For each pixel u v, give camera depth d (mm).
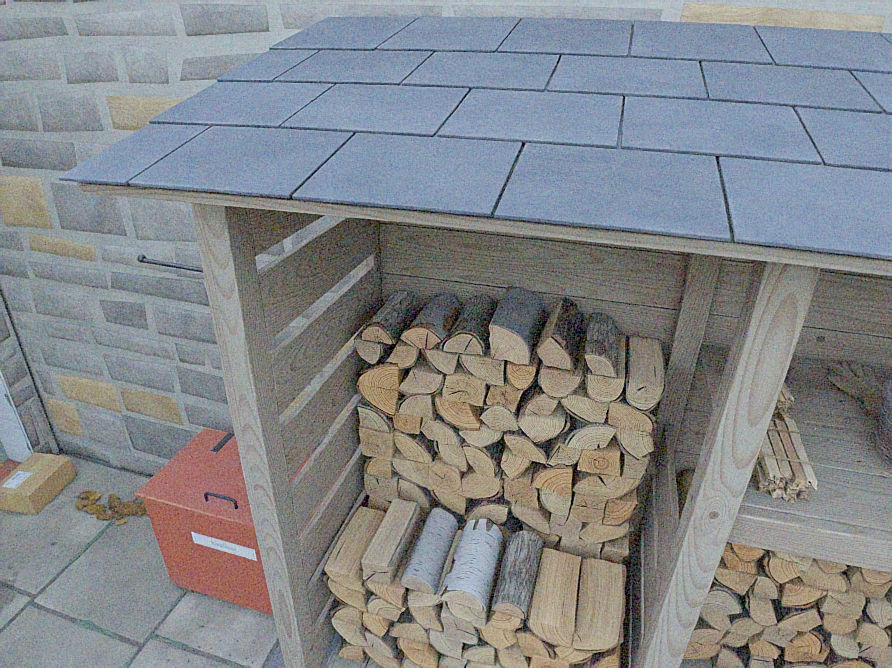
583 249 1516
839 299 1385
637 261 1489
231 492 1846
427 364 1544
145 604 2003
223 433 2117
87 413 2530
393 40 1205
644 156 736
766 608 1542
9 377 2419
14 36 1768
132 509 2400
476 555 1512
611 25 1225
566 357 1382
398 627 1588
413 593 1498
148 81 1707
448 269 1653
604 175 698
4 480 2384
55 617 1939
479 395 1493
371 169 744
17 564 2132
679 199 644
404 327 1566
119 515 2371
